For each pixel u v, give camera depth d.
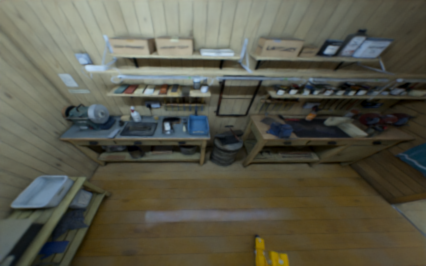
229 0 0.908
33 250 0.899
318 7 0.945
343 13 0.974
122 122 1.611
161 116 1.767
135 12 0.948
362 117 1.596
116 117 1.728
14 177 1.084
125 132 1.502
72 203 1.309
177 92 1.255
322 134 1.498
